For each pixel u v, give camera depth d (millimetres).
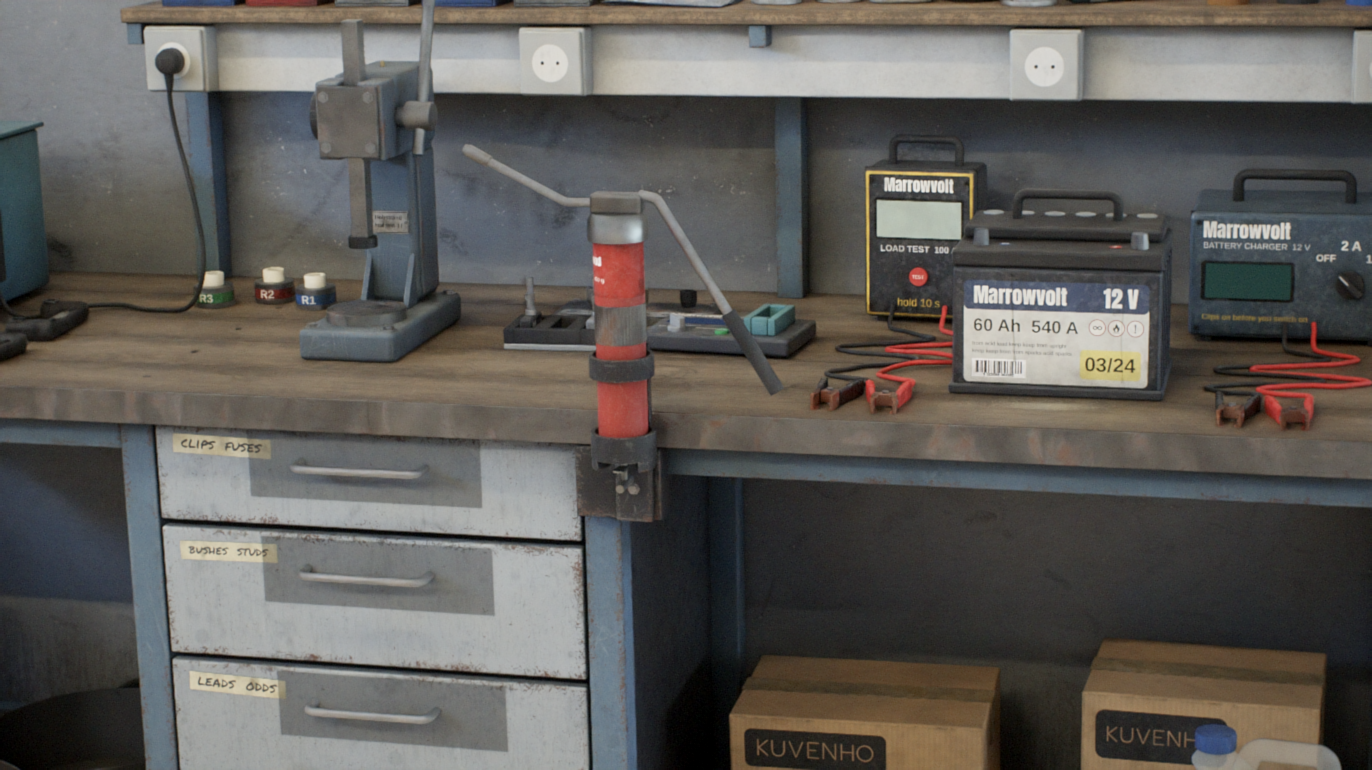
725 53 3352
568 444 3027
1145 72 3224
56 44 3806
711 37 3352
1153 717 3289
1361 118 3366
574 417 2984
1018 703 3677
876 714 3381
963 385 3006
